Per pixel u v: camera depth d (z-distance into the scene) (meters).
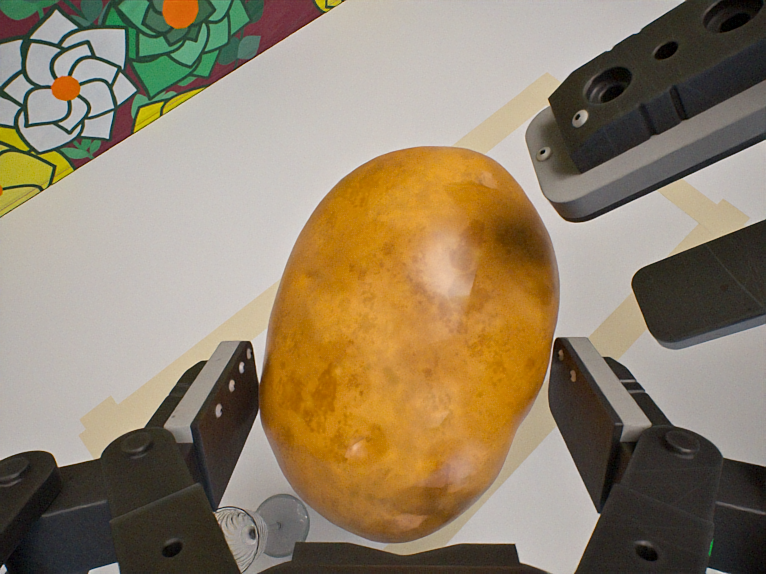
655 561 0.058
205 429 0.098
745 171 0.458
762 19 0.062
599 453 0.098
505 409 0.110
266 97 0.495
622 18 0.530
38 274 0.425
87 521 0.083
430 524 0.117
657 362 0.393
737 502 0.079
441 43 0.519
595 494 0.101
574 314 0.408
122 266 0.427
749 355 0.394
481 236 0.109
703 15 0.067
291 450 0.115
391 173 0.120
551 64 0.507
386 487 0.107
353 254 0.112
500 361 0.108
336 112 0.487
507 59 0.510
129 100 0.452
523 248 0.112
